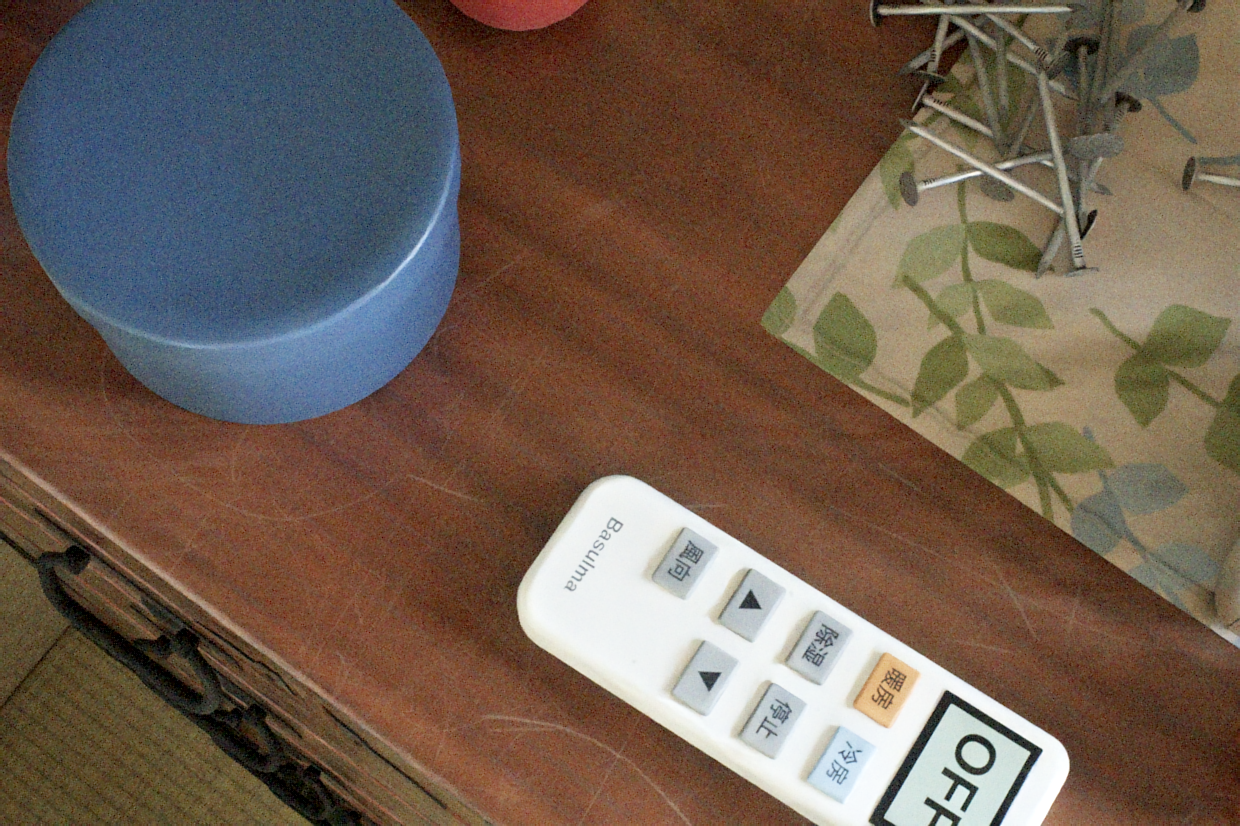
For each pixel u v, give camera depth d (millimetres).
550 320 528
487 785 484
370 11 479
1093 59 562
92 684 1436
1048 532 513
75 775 1412
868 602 504
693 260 536
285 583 500
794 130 551
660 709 476
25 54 550
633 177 544
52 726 1424
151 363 481
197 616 616
